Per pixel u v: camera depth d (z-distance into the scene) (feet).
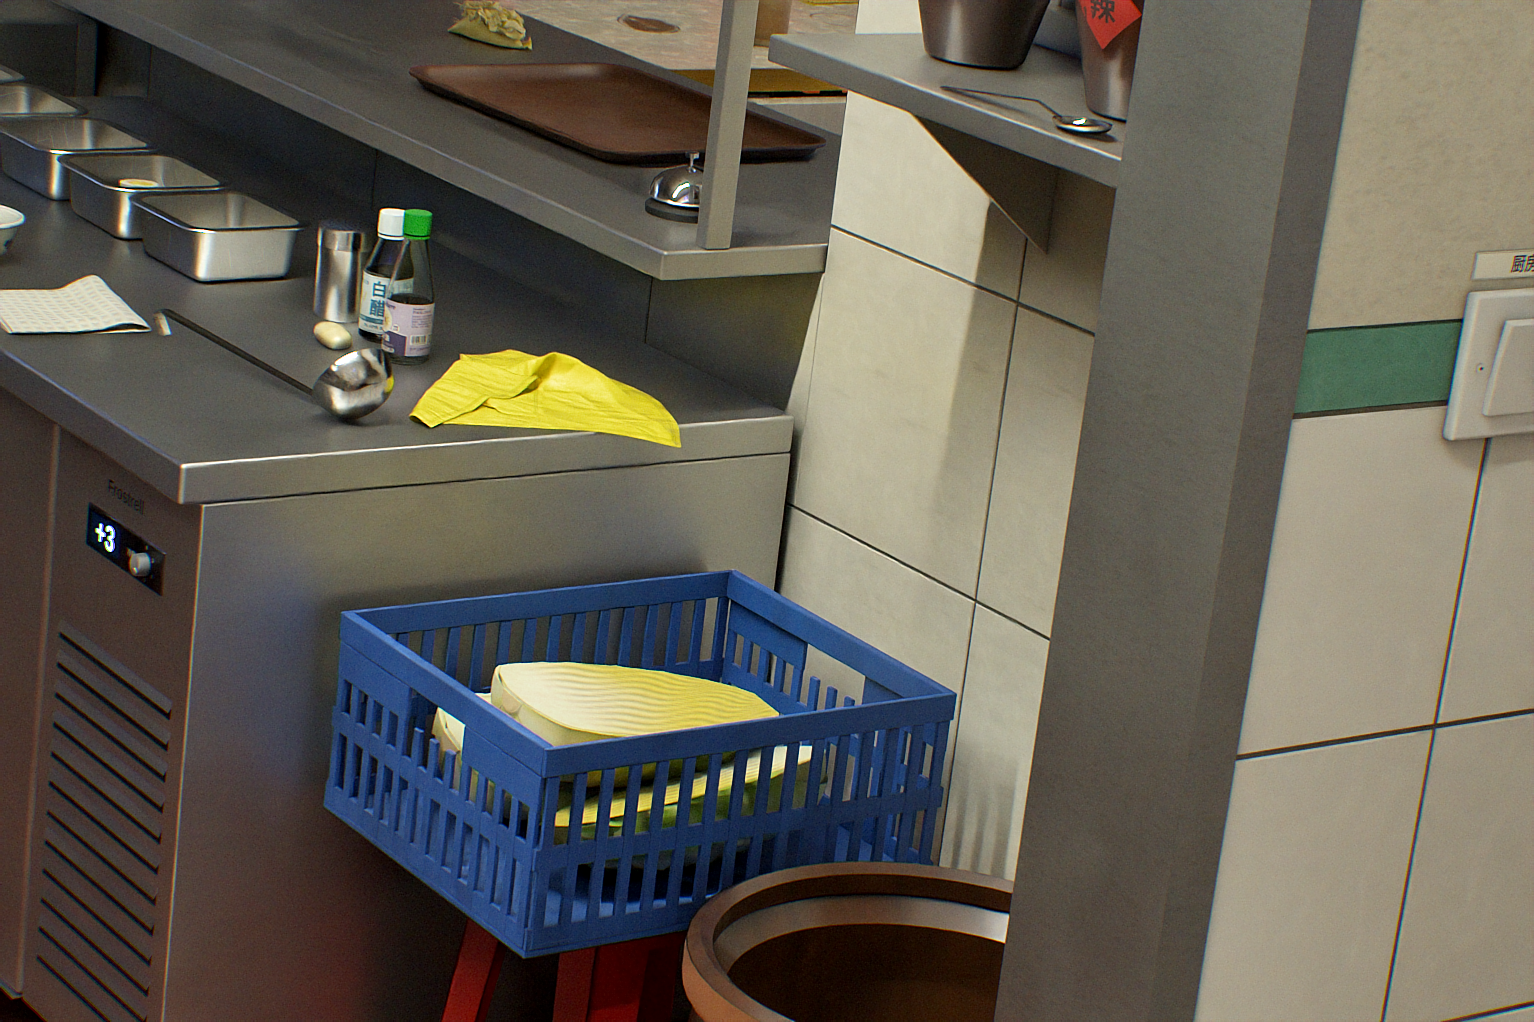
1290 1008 7.099
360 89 13.846
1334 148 6.454
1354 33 6.398
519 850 10.701
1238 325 6.515
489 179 12.714
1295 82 6.358
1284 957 7.043
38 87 15.019
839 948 11.227
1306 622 6.797
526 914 10.703
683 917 11.035
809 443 12.430
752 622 12.254
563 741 11.162
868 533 12.201
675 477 12.185
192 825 11.480
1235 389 6.533
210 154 15.194
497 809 10.782
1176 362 6.653
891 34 11.071
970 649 11.811
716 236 11.993
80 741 11.945
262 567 11.345
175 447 11.232
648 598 12.142
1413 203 6.627
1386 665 6.964
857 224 12.127
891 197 11.970
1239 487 6.571
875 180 12.032
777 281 12.510
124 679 11.651
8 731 12.381
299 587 11.446
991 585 11.701
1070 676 6.955
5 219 13.162
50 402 11.778
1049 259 11.357
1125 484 6.789
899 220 11.945
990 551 11.692
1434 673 7.052
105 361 12.049
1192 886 6.815
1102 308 6.804
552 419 12.003
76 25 16.356
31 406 11.909
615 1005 11.350
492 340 12.885
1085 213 11.206
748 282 12.646
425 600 11.741
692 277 11.988
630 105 14.105
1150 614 6.759
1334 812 7.002
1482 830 7.278
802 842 11.224
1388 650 6.954
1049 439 11.419
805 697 12.556
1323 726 6.912
